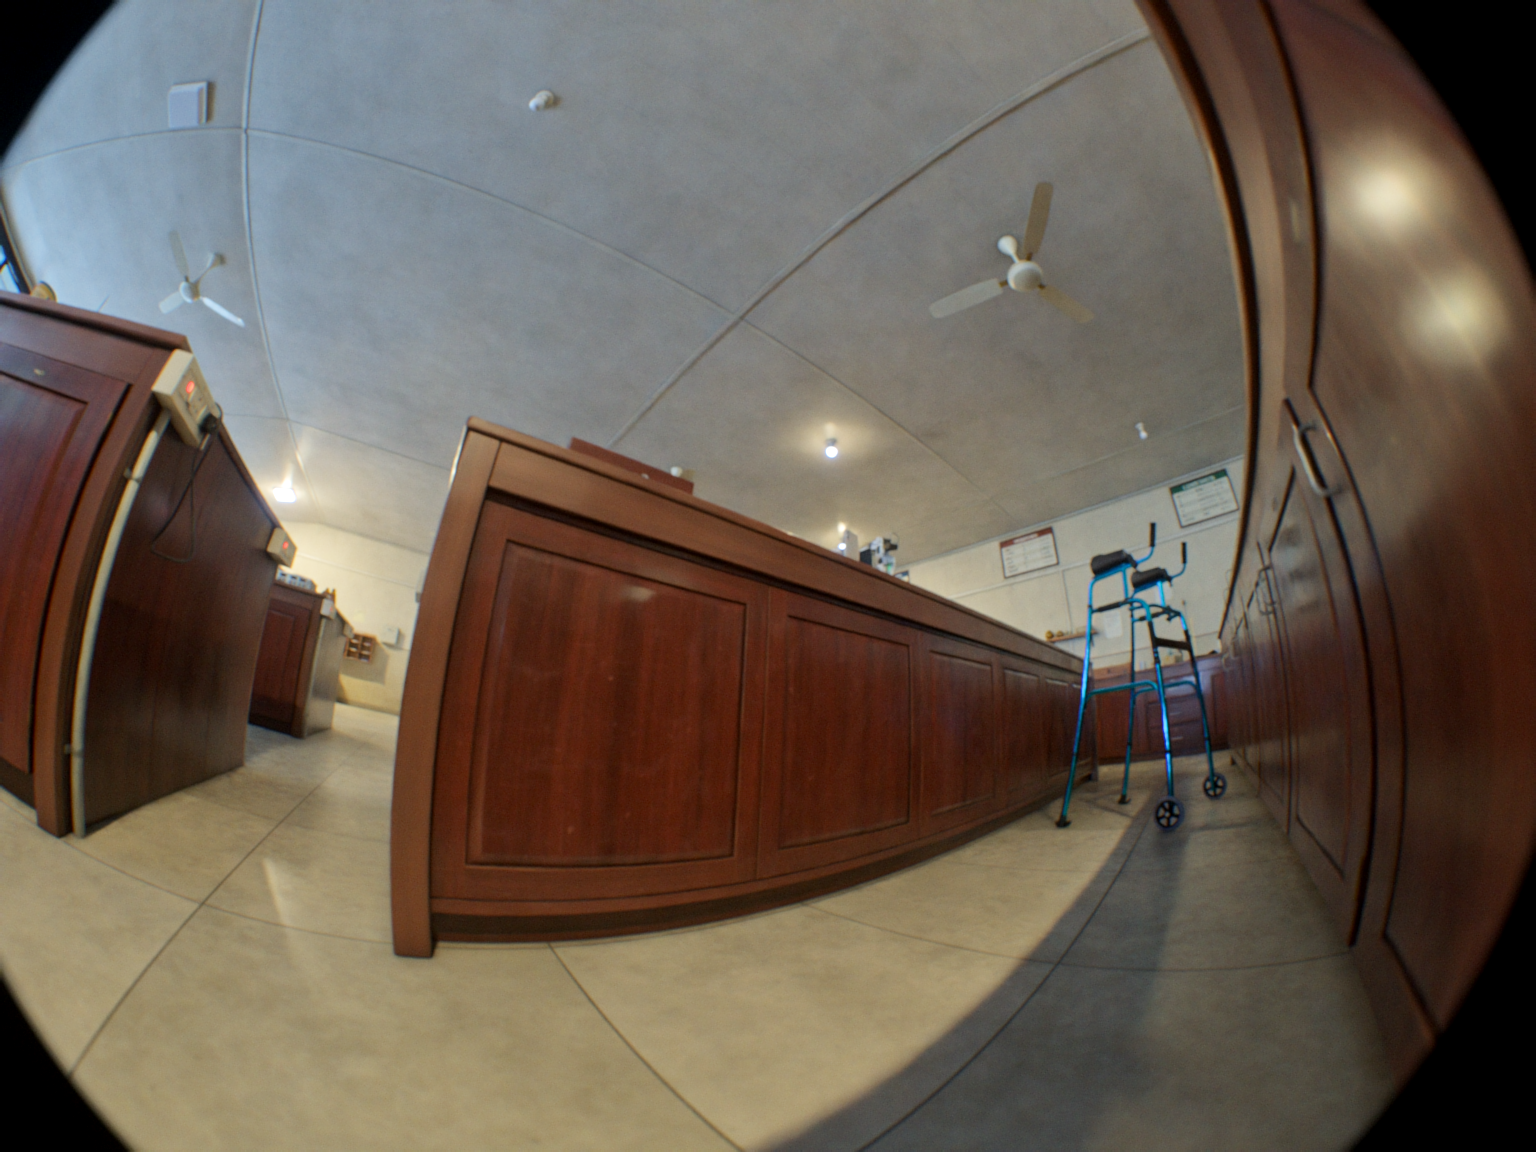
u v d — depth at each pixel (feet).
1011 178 5.583
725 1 3.407
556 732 2.343
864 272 8.194
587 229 7.386
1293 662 1.596
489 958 1.685
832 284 8.577
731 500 17.833
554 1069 0.973
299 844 2.142
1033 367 9.885
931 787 4.297
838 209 6.898
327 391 11.011
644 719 2.681
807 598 3.781
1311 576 1.169
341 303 8.013
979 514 17.494
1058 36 2.862
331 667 8.608
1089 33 2.577
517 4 3.014
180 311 5.611
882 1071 1.057
